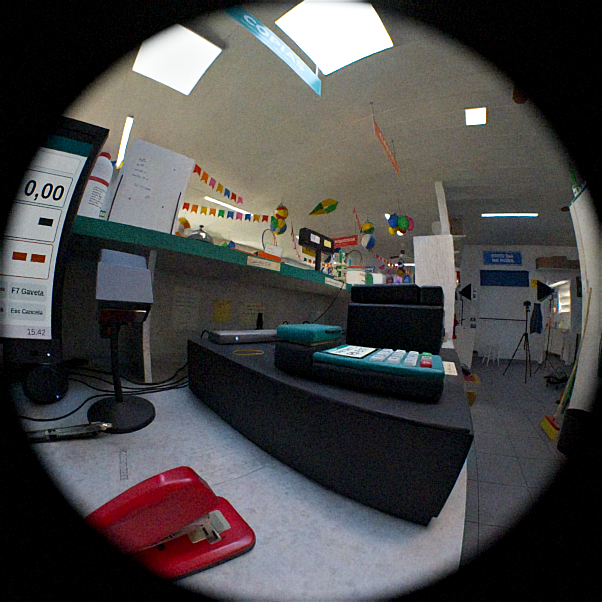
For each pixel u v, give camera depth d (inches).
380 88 42.99
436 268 59.75
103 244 10.57
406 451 4.47
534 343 116.18
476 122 41.81
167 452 6.54
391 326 14.41
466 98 34.88
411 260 256.82
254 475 6.47
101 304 5.62
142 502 2.18
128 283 6.93
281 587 2.01
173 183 18.90
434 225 123.01
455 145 58.81
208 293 27.19
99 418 6.37
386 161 83.39
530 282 121.88
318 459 6.24
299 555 3.05
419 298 14.45
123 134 53.21
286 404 7.35
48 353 5.20
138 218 16.49
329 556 3.01
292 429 7.09
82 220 7.84
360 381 6.74
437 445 3.97
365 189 113.27
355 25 21.65
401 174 91.18
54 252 5.42
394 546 3.07
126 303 6.57
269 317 36.35
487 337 149.55
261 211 156.48
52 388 5.71
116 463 4.66
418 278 64.14
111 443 5.57
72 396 7.33
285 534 3.79
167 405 10.69
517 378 86.69
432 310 12.52
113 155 64.46
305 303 43.98
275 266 21.91
